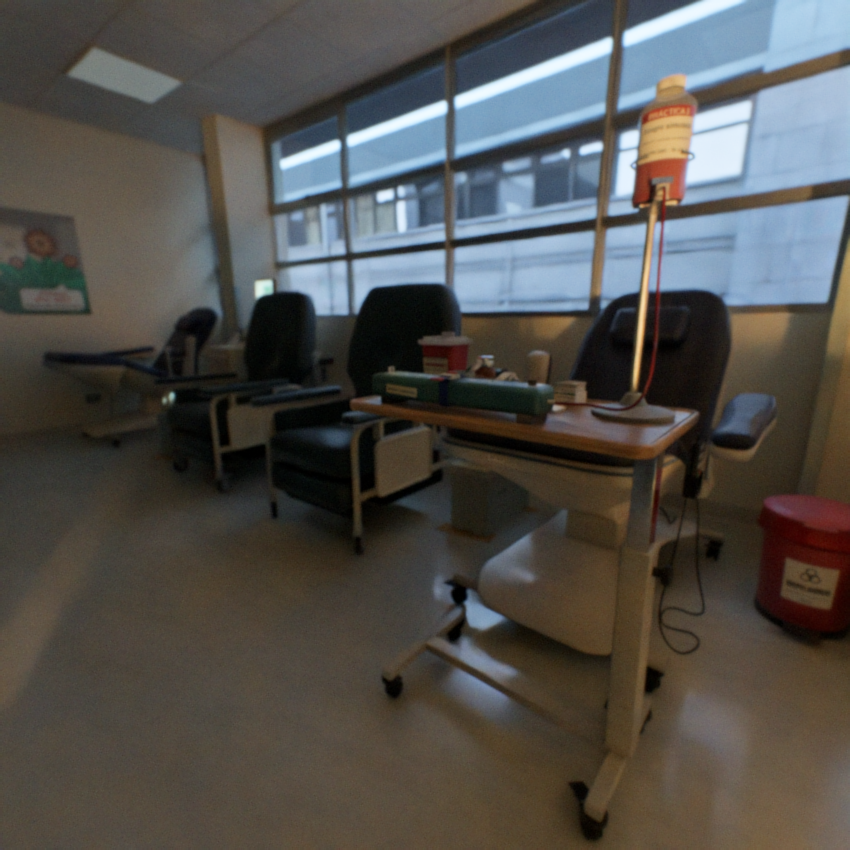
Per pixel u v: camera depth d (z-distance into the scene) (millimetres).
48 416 4499
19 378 4304
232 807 1114
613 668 1080
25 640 1702
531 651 1600
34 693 1464
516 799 1122
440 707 1377
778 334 2304
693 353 1961
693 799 1127
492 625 1733
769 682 1475
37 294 4316
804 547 1625
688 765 1208
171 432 3322
